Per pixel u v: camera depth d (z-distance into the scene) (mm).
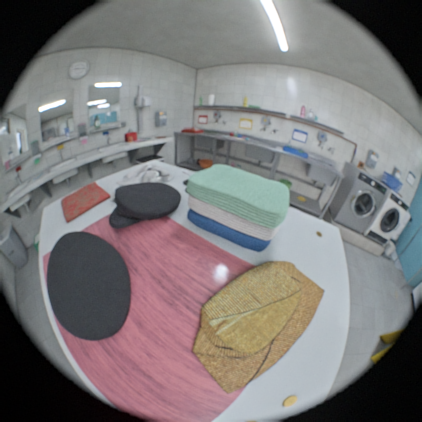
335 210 1513
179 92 2116
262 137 2191
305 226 400
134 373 55
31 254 506
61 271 110
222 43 1032
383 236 904
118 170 1830
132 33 520
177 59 1550
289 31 462
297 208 2083
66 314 65
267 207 234
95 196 413
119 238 292
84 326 71
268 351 106
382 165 985
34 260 491
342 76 772
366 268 891
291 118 1745
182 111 2433
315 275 239
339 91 1006
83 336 59
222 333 132
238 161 2683
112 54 731
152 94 1700
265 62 1404
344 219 1352
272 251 310
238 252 305
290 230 381
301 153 1567
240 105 2108
